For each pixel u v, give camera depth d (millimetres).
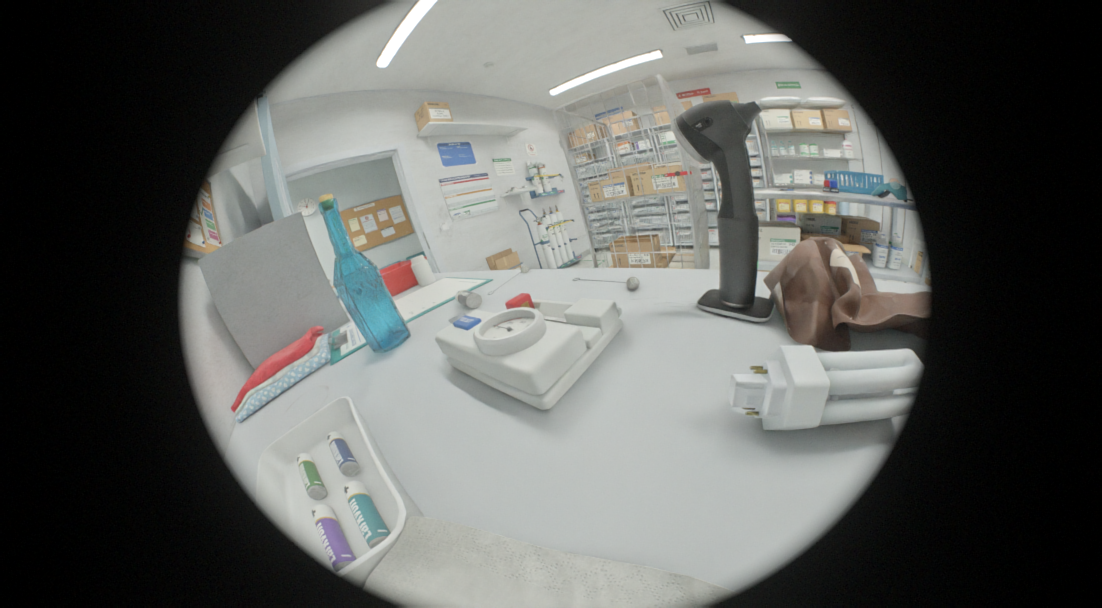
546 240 2782
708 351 152
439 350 246
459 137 2047
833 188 705
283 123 762
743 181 127
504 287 405
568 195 3540
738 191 133
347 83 940
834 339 105
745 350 139
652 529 60
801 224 1153
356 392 193
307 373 244
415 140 1710
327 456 109
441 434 134
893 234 509
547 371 133
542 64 1652
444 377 196
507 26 938
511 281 429
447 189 2070
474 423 140
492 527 72
